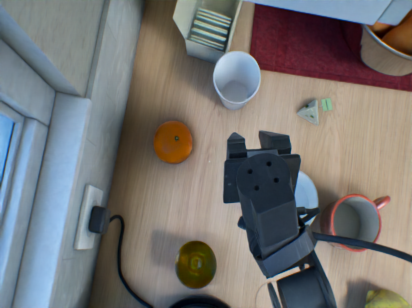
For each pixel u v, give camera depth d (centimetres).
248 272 84.8
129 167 87.7
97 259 85.4
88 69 66.0
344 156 87.6
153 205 86.7
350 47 81.9
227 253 85.3
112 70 75.5
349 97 89.2
